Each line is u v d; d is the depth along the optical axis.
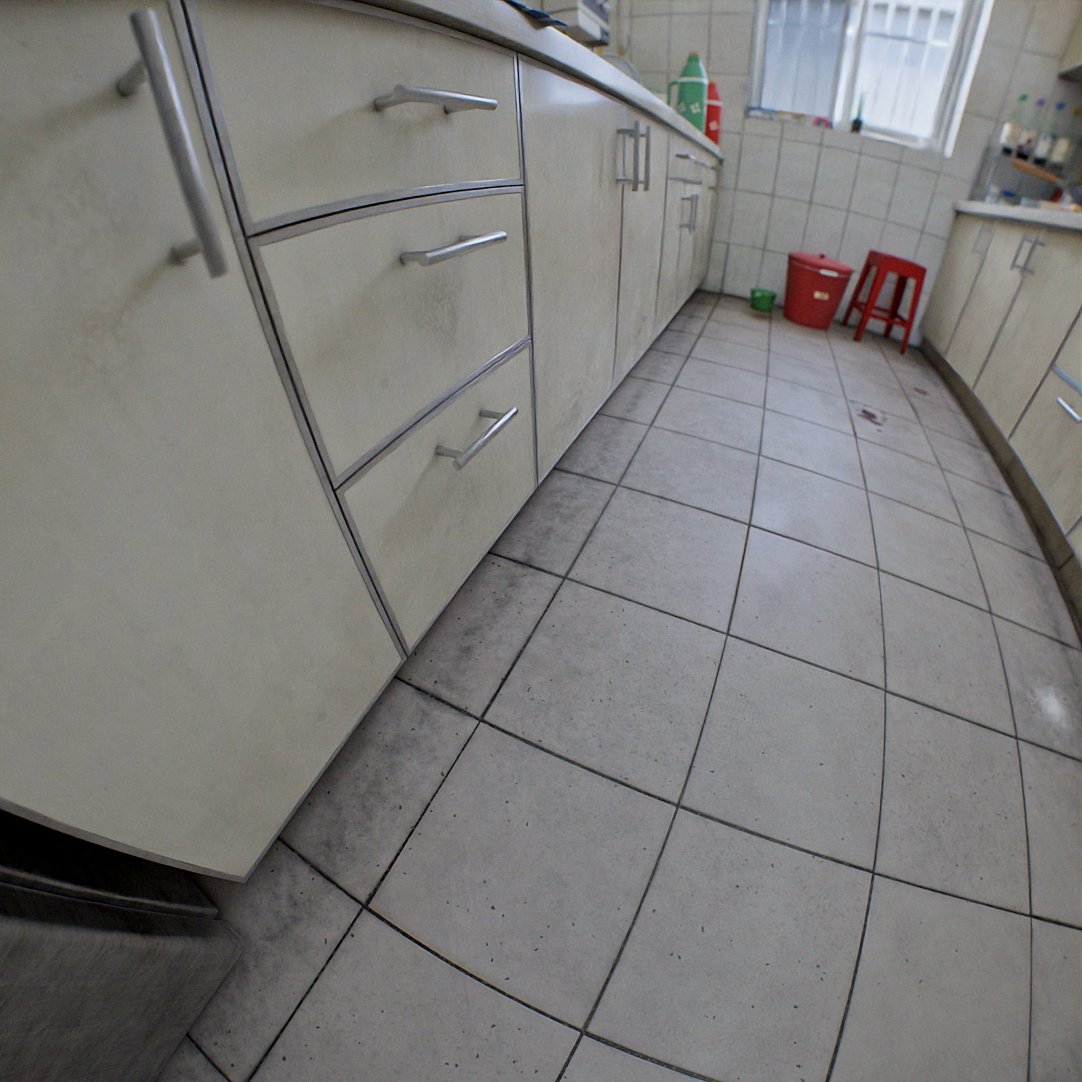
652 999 0.364
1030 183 0.930
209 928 0.348
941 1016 0.271
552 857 0.488
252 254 0.220
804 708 0.585
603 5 0.950
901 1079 0.240
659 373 1.365
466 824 0.522
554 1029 0.351
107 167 0.125
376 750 0.594
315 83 0.188
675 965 0.386
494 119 0.344
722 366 1.413
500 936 0.427
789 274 1.731
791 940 0.382
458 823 0.523
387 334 0.359
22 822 0.239
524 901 0.454
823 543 0.809
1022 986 0.258
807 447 1.050
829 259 1.647
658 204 0.936
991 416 1.017
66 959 0.178
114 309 0.164
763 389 1.288
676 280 1.393
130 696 0.239
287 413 0.299
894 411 1.215
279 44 0.154
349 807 0.538
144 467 0.214
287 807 0.428
